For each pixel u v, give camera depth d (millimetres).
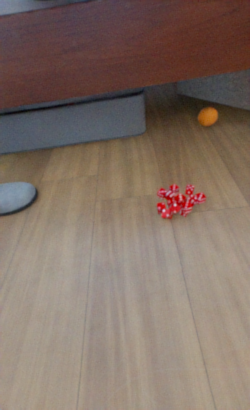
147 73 455
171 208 428
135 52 423
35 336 332
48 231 474
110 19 383
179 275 366
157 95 915
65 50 416
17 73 446
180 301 338
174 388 271
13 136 675
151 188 523
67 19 381
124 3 368
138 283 367
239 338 296
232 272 357
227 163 549
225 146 599
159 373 282
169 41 412
